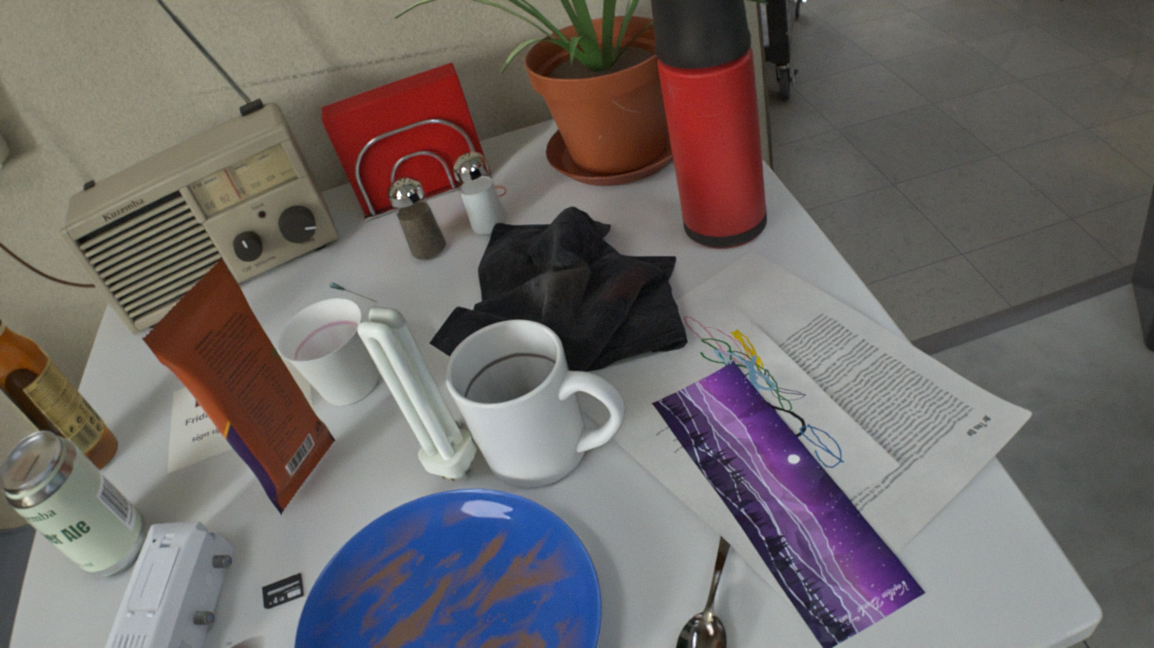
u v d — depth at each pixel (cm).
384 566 52.7
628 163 81.1
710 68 59.2
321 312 66.5
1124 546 112.6
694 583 48.2
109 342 81.5
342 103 81.0
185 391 72.2
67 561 59.6
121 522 56.1
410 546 53.4
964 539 46.0
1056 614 41.1
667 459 55.2
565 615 47.3
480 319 64.1
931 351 150.7
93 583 57.4
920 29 248.5
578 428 55.2
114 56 79.8
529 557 51.0
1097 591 108.8
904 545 46.6
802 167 203.8
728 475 53.0
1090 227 165.6
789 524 49.5
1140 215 164.8
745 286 66.5
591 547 51.6
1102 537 114.8
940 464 50.2
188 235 76.9
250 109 79.2
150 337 45.8
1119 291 150.4
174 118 86.3
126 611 49.8
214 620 53.0
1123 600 106.5
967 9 253.9
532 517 52.3
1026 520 45.8
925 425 52.6
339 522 57.3
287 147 76.2
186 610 50.5
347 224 87.5
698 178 66.0
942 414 53.0
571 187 83.1
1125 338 141.6
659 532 51.4
